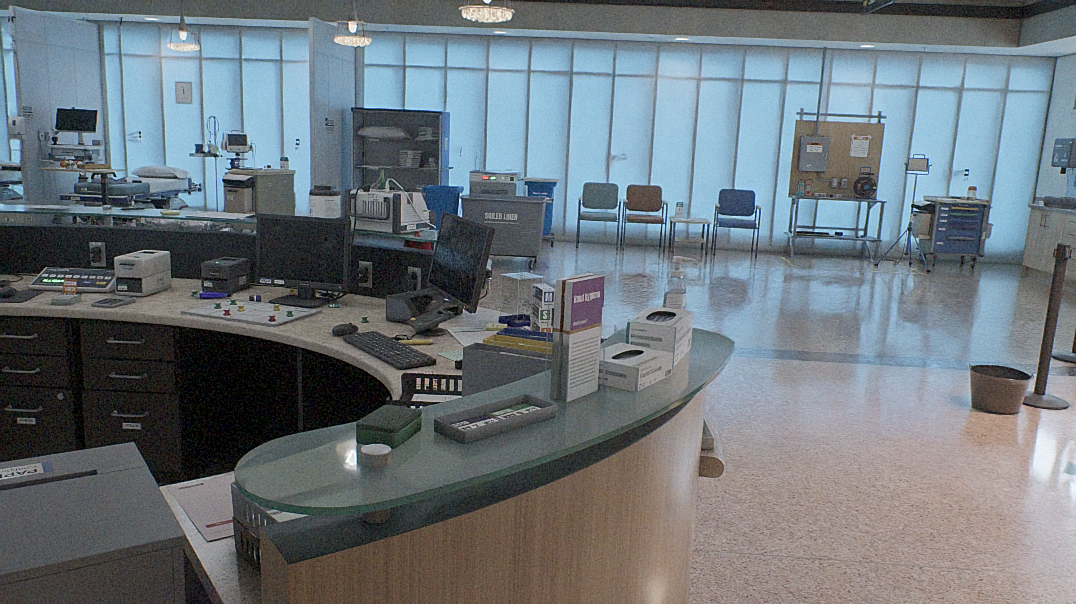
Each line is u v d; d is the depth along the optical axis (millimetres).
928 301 8633
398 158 11990
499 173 11343
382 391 3773
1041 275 10277
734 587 2942
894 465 4137
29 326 3383
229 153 12229
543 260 10240
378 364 2745
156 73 12075
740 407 4930
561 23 10787
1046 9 9791
